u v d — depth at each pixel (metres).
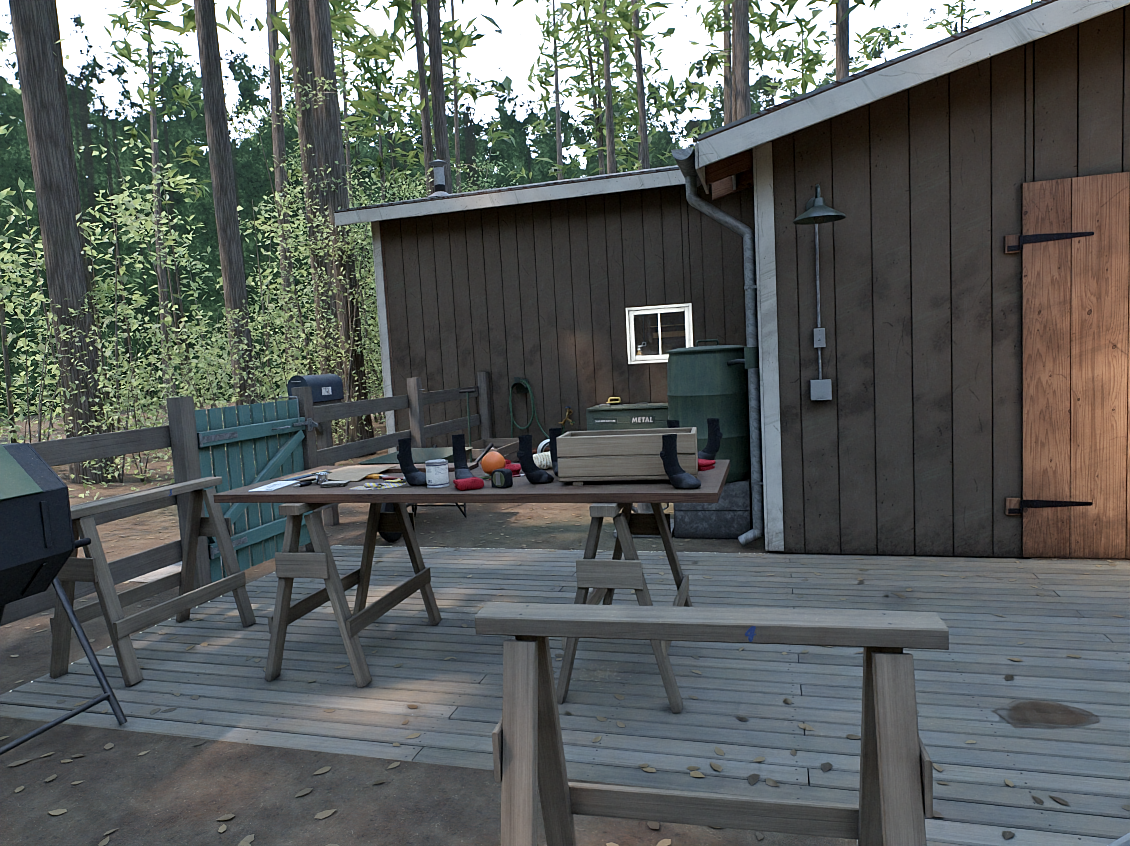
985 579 3.783
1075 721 2.355
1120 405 3.889
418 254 8.498
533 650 1.438
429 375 8.602
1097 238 3.844
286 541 2.927
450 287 8.421
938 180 4.038
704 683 2.778
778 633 1.338
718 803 1.613
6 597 2.507
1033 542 4.067
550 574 4.302
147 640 3.583
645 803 1.651
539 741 1.611
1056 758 2.160
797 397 4.353
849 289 4.217
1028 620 3.211
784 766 2.198
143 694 2.960
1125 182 3.787
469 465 3.290
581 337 8.057
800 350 4.323
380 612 3.124
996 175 3.960
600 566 2.564
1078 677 2.656
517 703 1.428
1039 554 4.064
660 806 1.644
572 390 8.144
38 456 2.614
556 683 2.850
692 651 3.080
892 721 1.274
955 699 2.547
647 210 7.727
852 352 4.246
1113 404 3.898
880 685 1.287
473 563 4.636
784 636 1.336
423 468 3.291
